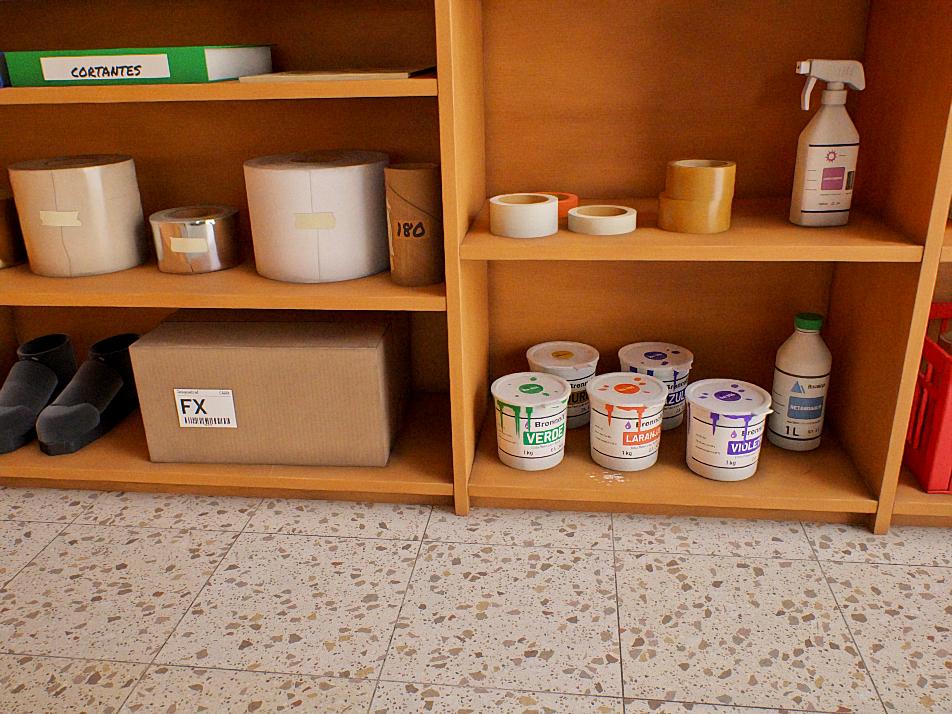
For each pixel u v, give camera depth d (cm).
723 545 124.7
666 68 139.6
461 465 130.7
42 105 155.8
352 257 130.1
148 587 118.8
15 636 109.6
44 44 151.4
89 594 117.7
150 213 161.1
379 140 150.2
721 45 137.2
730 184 118.7
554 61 141.4
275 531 131.6
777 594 113.5
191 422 138.2
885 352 122.5
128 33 148.7
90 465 141.8
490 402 161.8
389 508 137.2
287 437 137.7
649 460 135.0
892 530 127.2
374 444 136.7
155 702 97.9
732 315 154.0
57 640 108.7
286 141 152.4
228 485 138.0
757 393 132.0
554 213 121.9
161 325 143.9
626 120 143.5
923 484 127.2
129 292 127.9
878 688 96.8
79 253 136.2
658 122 142.9
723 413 125.5
